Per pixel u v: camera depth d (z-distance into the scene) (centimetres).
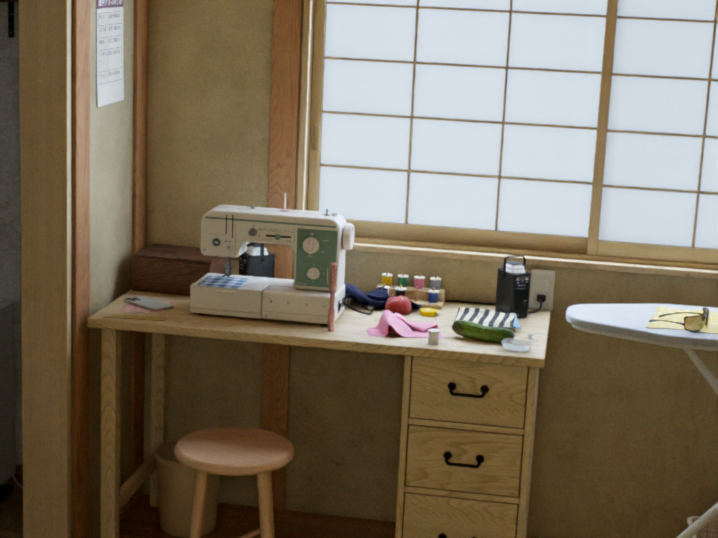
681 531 402.1
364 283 403.2
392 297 379.2
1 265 421.9
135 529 403.1
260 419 417.7
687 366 391.8
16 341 426.4
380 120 400.1
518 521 354.0
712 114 380.2
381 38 395.2
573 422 400.9
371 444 413.2
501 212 399.6
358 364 408.7
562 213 396.6
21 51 341.2
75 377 361.9
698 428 394.9
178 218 408.9
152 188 408.4
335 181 406.2
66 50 339.2
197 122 401.8
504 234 398.3
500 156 394.7
